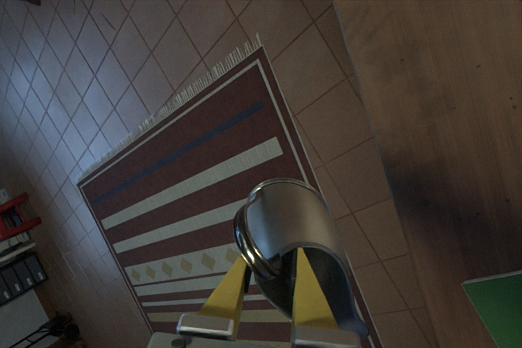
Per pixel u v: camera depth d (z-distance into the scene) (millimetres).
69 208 3178
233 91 1616
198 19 1592
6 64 2892
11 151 3520
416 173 423
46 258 4065
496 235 395
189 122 1860
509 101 346
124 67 2019
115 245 2892
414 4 364
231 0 1458
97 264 3257
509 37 329
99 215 2869
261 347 165
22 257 4462
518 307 402
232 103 1644
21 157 3418
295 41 1358
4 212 3886
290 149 1545
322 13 1262
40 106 2803
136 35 1867
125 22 1881
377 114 425
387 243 1432
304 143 1495
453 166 396
